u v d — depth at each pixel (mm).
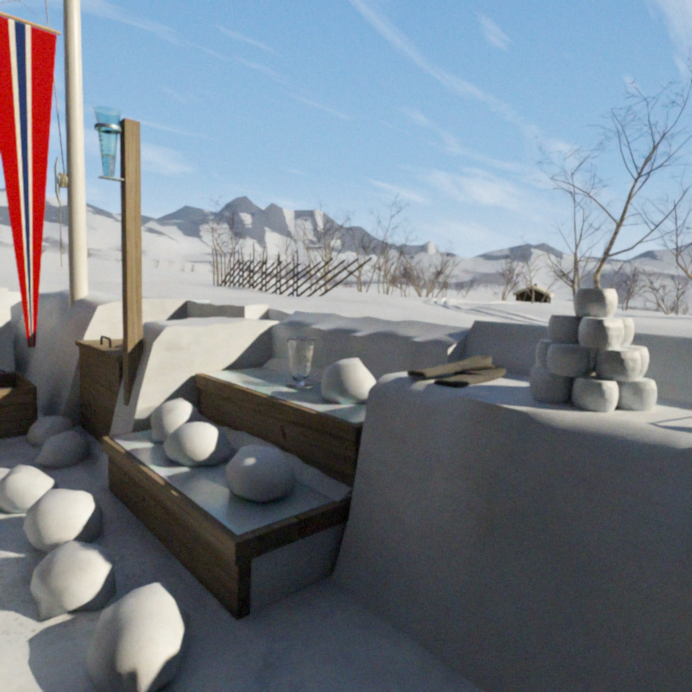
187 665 818
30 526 1143
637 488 684
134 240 1571
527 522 787
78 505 1184
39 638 868
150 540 1212
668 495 654
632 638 664
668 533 648
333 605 987
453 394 956
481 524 829
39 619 917
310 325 1741
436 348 1297
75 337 2228
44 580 925
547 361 884
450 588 851
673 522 645
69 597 909
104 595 969
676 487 648
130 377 1608
